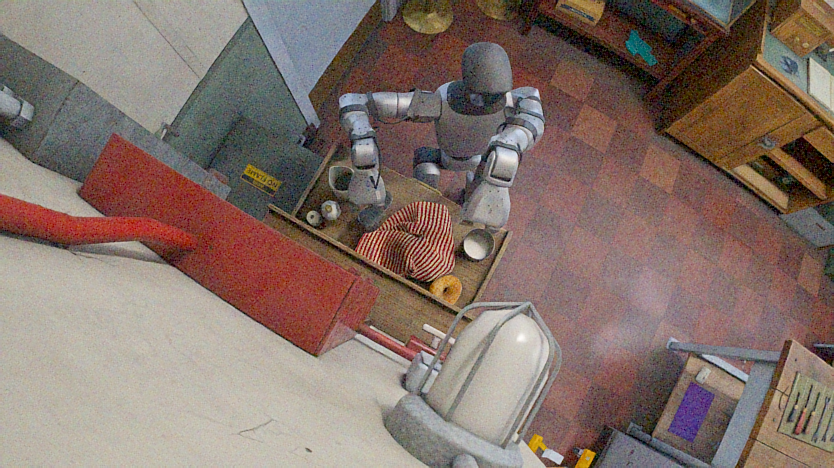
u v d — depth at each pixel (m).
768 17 1.409
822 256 2.155
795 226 2.149
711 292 2.112
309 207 1.283
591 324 2.081
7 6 0.514
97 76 0.813
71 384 0.117
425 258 1.203
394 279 1.012
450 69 2.300
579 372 2.040
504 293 2.103
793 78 1.363
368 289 0.501
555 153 2.227
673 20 1.965
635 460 1.619
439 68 2.300
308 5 1.578
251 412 0.192
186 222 0.401
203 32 1.079
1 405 0.083
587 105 2.279
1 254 0.160
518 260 2.131
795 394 1.165
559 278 2.118
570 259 2.134
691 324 2.082
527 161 2.217
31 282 0.160
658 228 2.168
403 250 1.189
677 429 1.774
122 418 0.121
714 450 1.755
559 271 2.124
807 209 1.946
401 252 1.190
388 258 1.223
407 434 0.264
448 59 2.311
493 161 0.799
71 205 0.346
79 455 0.090
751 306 2.100
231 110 1.430
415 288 0.993
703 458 1.749
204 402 0.172
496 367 0.271
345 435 0.232
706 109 1.819
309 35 1.724
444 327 0.995
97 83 0.824
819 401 1.158
